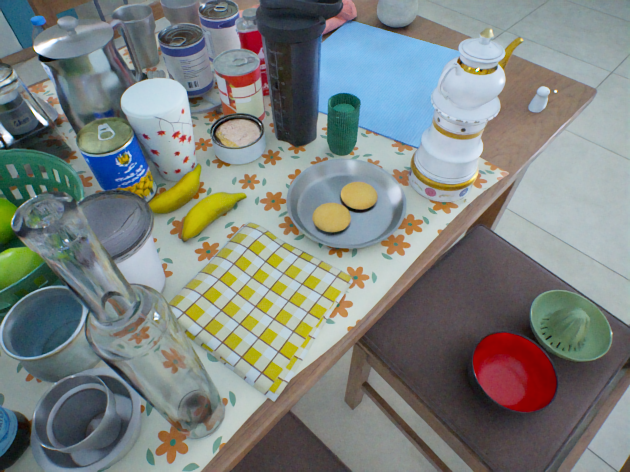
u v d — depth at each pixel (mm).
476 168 628
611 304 1373
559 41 2361
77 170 687
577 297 819
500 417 741
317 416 1169
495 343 785
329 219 611
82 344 445
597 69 2192
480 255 950
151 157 630
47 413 403
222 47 833
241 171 684
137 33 796
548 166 1760
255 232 587
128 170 584
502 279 913
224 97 704
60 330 506
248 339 502
